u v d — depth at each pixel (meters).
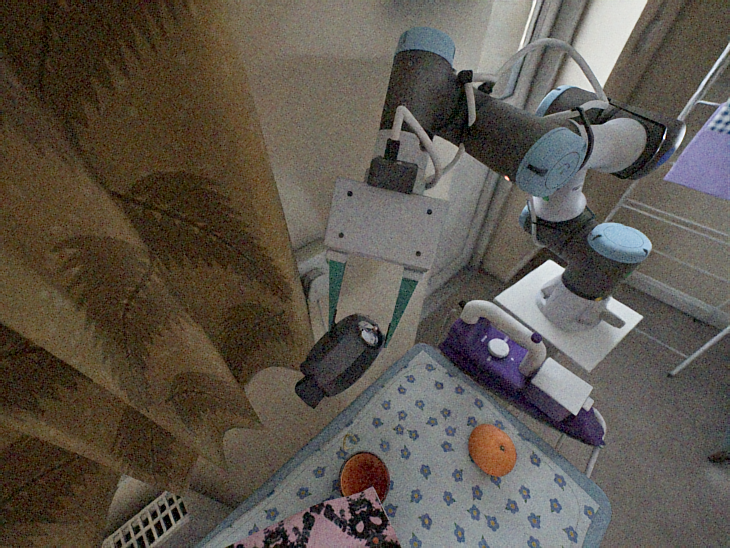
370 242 0.361
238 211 0.314
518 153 0.302
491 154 0.330
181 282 0.360
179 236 0.334
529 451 0.510
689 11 1.278
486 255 1.935
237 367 0.526
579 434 0.522
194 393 0.414
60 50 0.209
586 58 1.148
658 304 1.817
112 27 0.215
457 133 0.367
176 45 0.213
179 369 0.370
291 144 0.403
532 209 0.600
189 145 0.273
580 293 0.614
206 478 0.726
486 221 1.760
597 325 0.668
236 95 0.228
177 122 0.259
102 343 0.263
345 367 0.347
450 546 0.432
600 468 1.257
